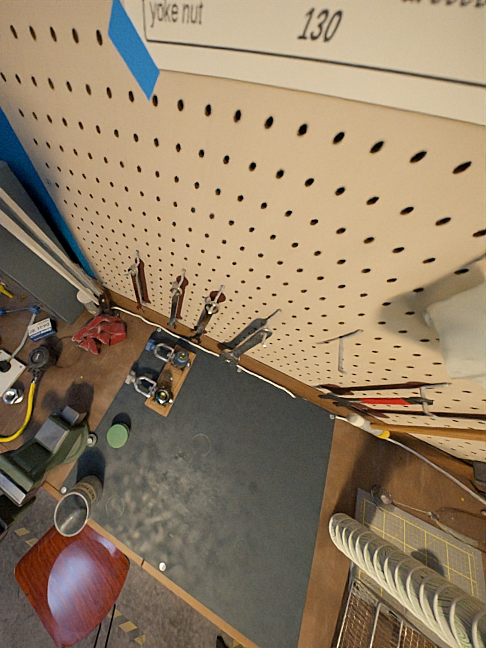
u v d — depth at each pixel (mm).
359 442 449
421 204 111
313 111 103
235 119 123
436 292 146
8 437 454
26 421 465
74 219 317
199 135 138
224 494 409
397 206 117
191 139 143
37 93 167
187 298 360
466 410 236
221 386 508
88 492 359
